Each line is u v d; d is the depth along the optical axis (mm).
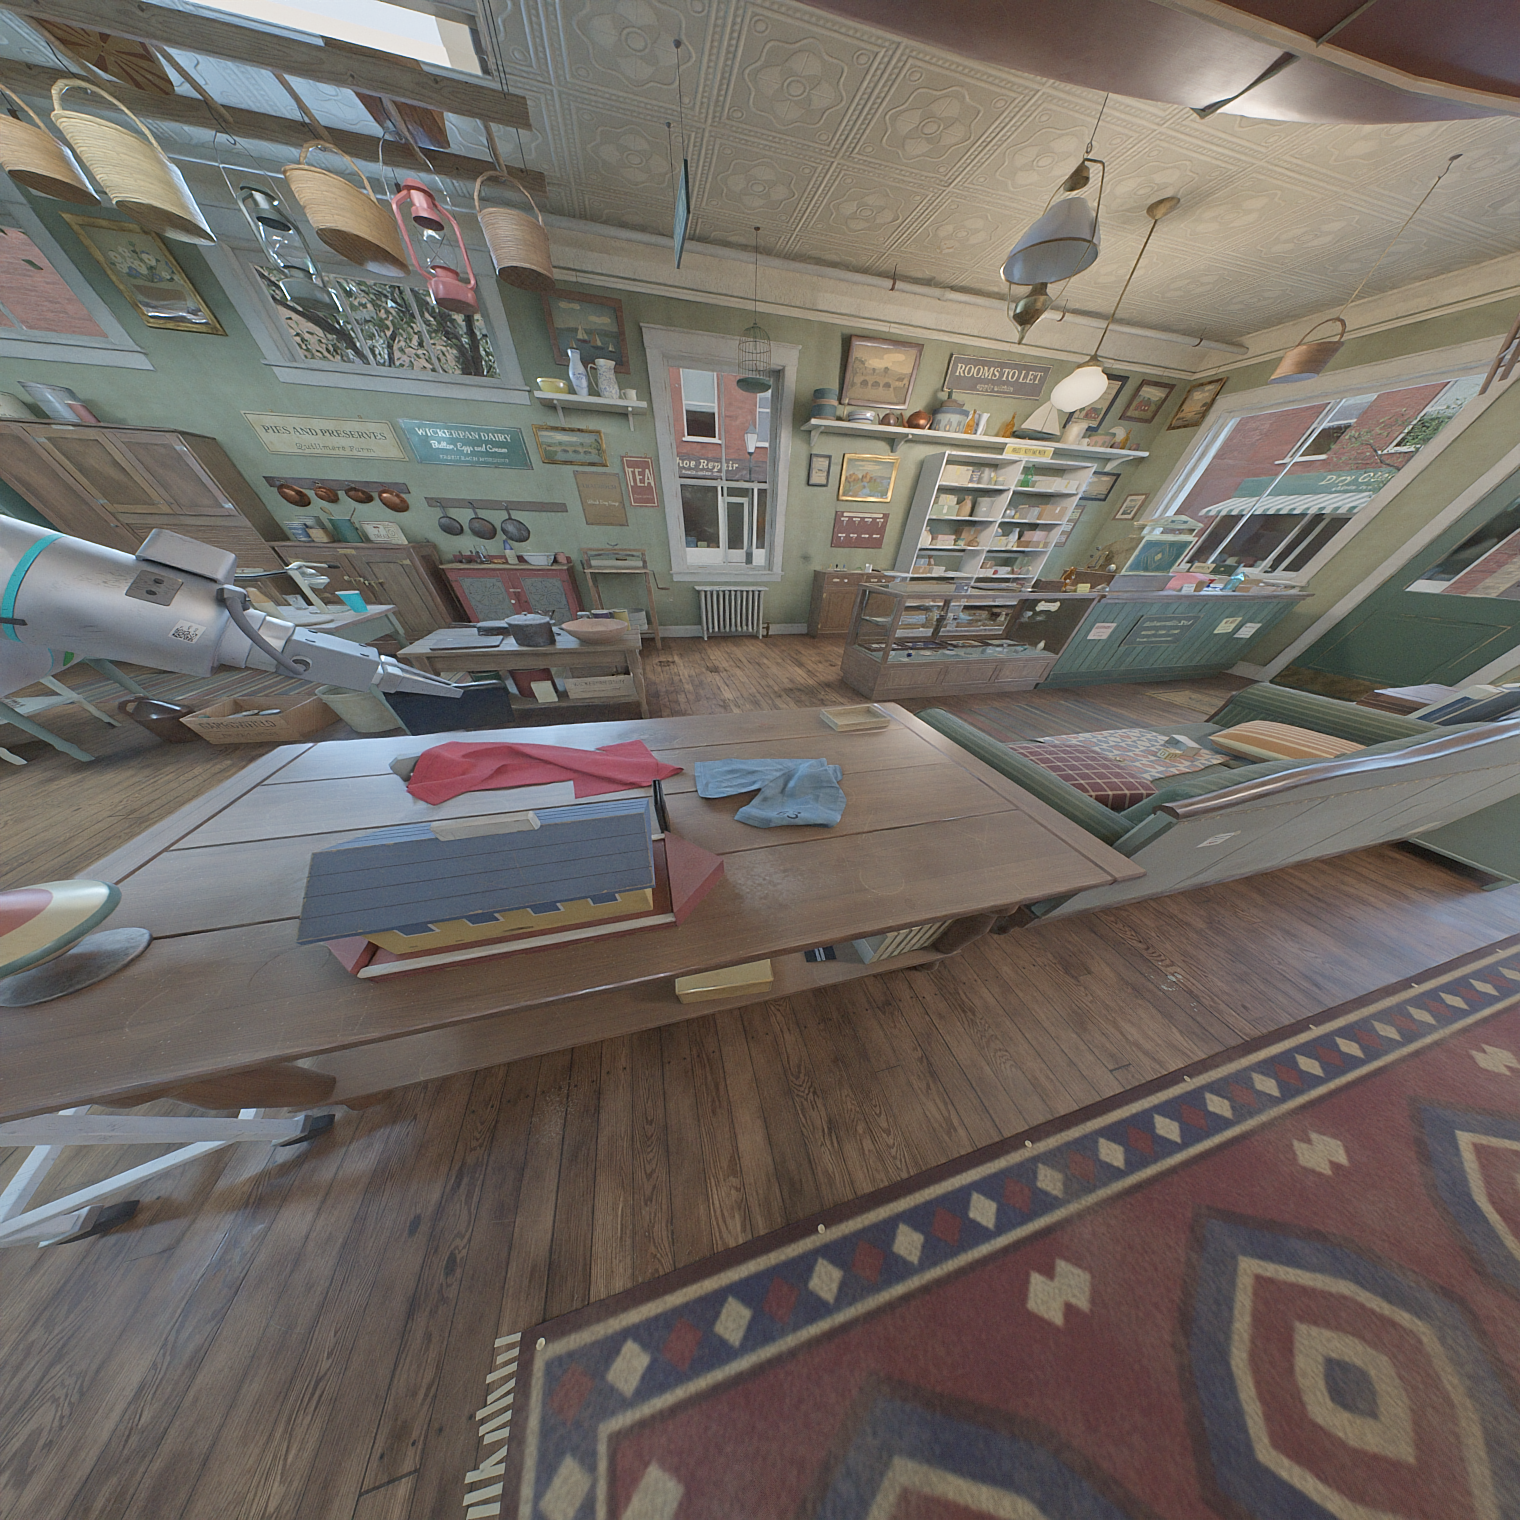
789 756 875
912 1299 631
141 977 422
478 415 2840
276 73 1104
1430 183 1862
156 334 2315
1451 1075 924
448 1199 712
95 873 540
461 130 1763
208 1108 562
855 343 2968
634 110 1654
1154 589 2826
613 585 3871
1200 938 1229
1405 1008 1056
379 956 419
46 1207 582
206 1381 557
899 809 718
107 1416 533
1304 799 760
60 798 1657
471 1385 560
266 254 1355
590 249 2407
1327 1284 656
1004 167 1853
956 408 3254
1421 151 1714
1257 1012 1039
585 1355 581
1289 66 887
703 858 540
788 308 2786
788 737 955
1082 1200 731
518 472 3112
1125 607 2745
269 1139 704
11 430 2265
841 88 1546
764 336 2873
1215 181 1888
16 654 275
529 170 1421
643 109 1648
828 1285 641
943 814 709
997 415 3556
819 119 1665
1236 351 3309
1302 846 1080
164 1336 586
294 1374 563
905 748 924
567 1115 818
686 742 917
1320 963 1167
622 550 3362
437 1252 660
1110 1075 907
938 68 1469
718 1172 752
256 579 2802
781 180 1961
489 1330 598
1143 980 1106
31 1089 338
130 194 1170
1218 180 1883
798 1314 616
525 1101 836
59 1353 572
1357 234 2177
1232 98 959
